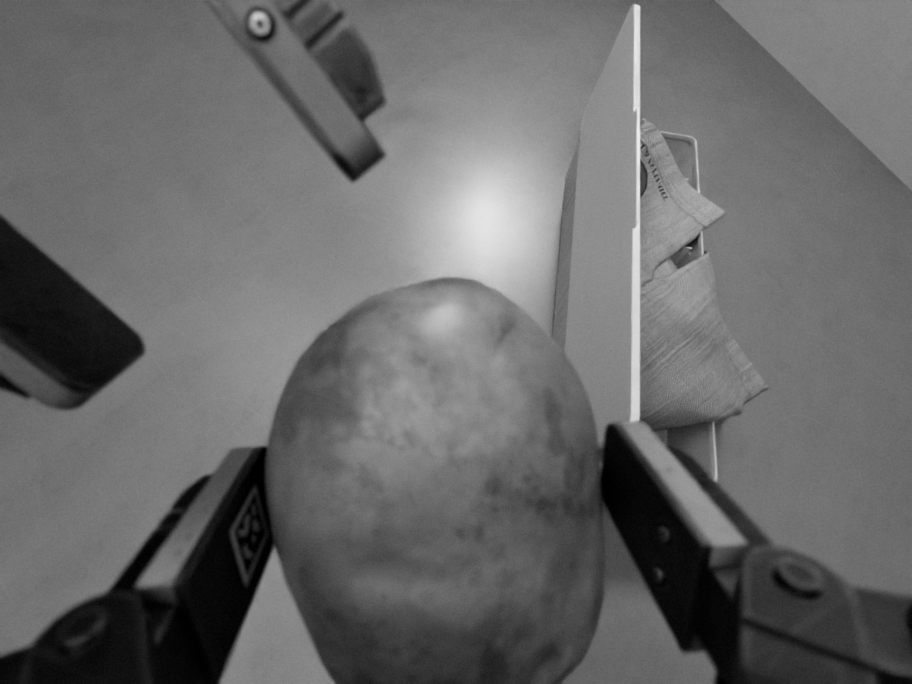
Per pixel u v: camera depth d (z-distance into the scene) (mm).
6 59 528
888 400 422
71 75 524
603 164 340
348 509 77
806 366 431
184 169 481
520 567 81
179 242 448
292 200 473
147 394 390
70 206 457
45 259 88
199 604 68
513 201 487
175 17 569
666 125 540
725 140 536
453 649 79
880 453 402
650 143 408
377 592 78
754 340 438
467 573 76
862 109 620
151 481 364
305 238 457
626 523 93
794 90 574
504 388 81
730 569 67
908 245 491
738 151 530
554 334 418
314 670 322
